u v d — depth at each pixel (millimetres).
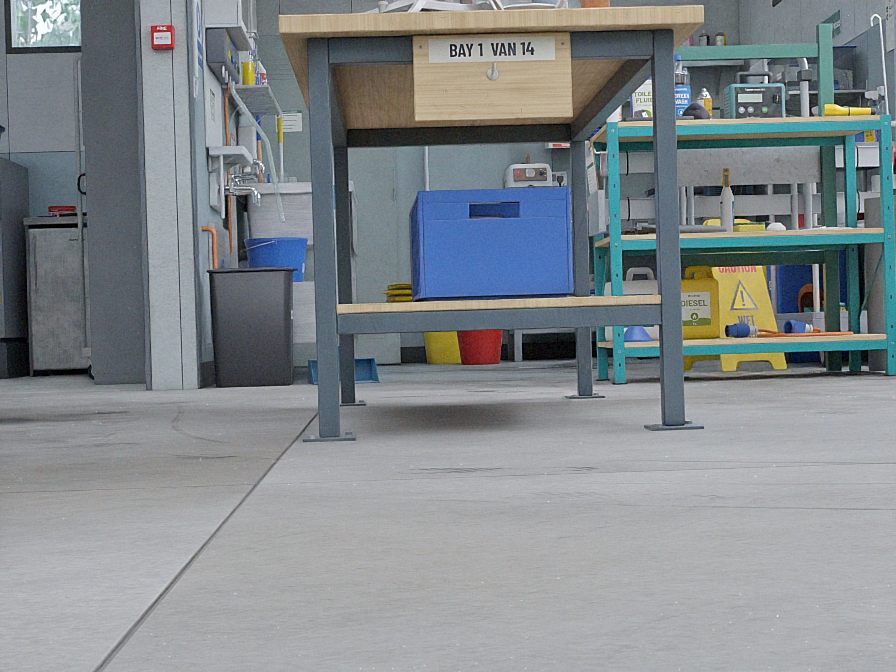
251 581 1403
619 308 3209
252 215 7792
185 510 1991
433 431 3373
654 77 3211
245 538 1700
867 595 1239
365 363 6837
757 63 9293
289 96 9629
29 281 9620
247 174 7248
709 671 988
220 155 7083
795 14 8937
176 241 6529
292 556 1553
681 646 1066
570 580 1355
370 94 3977
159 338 6528
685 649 1056
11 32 10179
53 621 1234
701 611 1192
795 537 1578
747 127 5643
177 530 1789
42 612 1277
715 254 6154
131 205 7516
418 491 2137
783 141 6115
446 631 1144
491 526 1738
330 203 3188
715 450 2659
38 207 10197
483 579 1375
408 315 3194
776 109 5880
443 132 4655
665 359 3212
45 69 10194
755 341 5650
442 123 4583
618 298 3208
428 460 2634
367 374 6839
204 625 1197
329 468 2539
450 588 1333
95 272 7512
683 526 1689
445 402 4672
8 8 10176
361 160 9646
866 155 6295
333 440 3160
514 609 1225
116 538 1734
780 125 5647
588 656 1043
